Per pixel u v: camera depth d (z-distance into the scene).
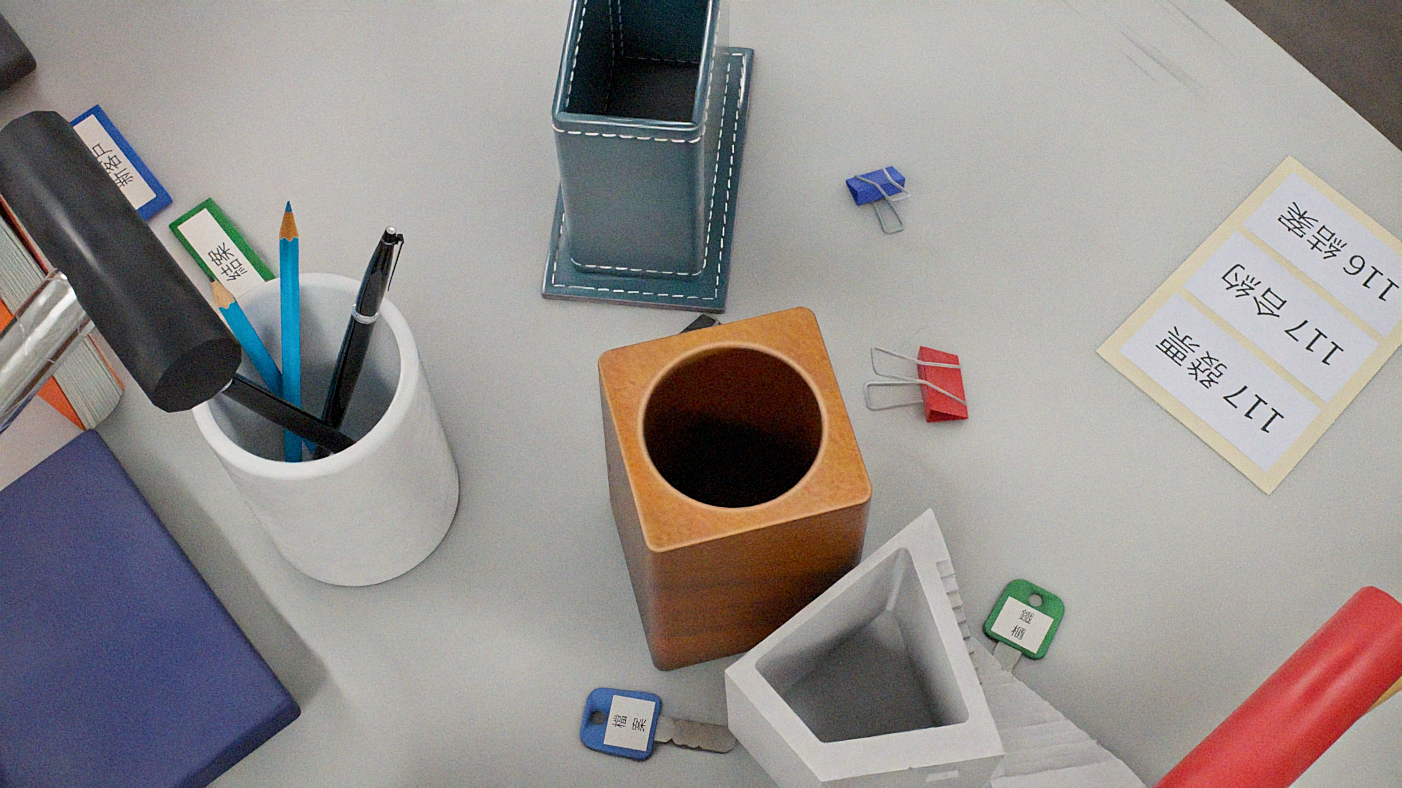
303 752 0.562
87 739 0.541
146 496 0.603
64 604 0.562
